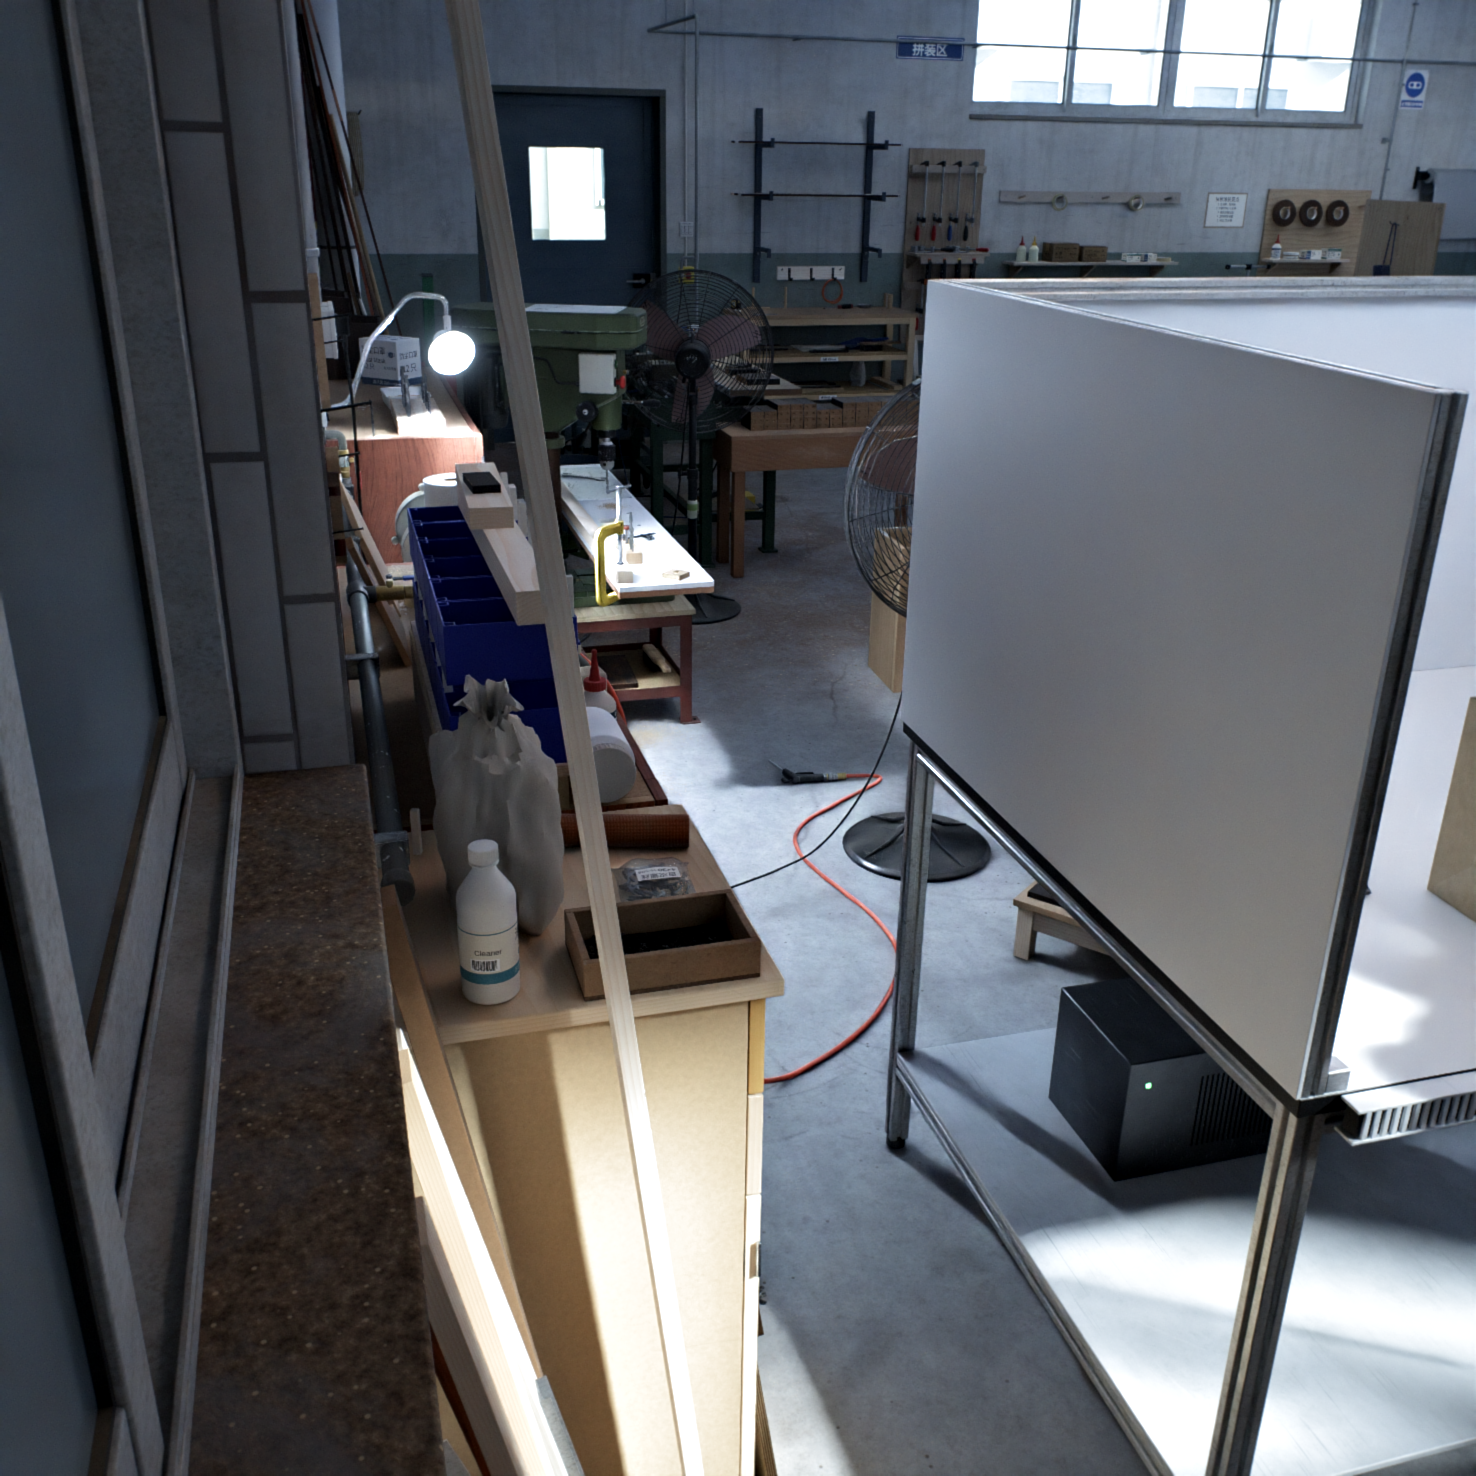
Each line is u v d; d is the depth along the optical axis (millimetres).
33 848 485
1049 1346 2365
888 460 3319
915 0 8891
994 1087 2634
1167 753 1692
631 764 1980
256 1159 832
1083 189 9651
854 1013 3267
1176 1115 2377
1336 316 2453
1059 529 1895
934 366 2234
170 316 1142
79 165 1042
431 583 1856
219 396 1207
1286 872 1493
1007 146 9396
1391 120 10092
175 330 1146
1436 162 10313
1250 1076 1617
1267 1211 1618
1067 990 2507
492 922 1432
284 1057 925
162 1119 839
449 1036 1439
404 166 8436
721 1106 1587
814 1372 2306
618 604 4761
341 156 5980
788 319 8974
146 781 1084
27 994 479
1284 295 2377
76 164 1041
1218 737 1588
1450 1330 2105
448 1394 1096
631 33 8510
